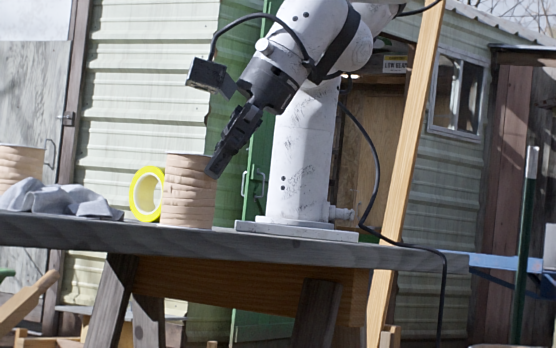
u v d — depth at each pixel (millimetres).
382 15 2046
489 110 9486
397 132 12158
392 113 12210
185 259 2204
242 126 1697
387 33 8432
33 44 7844
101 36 7575
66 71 7655
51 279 3497
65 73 7658
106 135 7515
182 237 1636
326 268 2032
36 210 1645
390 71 11065
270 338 7321
